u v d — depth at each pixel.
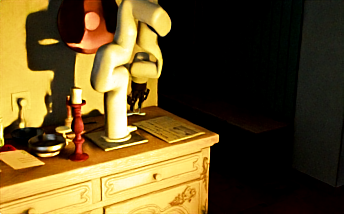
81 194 1.989
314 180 4.060
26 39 2.247
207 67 4.891
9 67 2.235
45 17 2.271
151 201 2.201
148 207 2.195
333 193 3.926
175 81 5.194
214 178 4.210
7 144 2.000
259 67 4.326
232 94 4.659
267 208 3.745
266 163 4.069
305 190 4.028
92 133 2.269
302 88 4.016
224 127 4.238
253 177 4.045
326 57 3.781
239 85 4.562
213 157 4.426
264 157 4.038
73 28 2.274
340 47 3.668
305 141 4.079
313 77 3.910
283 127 4.077
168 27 2.122
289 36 4.001
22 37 2.234
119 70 2.115
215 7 4.657
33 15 2.238
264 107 4.350
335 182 3.901
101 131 2.295
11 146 1.998
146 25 2.139
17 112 2.307
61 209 1.954
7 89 2.254
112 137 2.185
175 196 2.274
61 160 2.009
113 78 2.074
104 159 2.024
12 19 2.190
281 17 4.035
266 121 4.161
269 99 4.286
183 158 2.249
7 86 2.251
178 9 4.935
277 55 4.133
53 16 2.291
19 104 2.280
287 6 3.966
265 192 3.986
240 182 4.146
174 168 2.234
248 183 4.131
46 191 1.918
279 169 4.181
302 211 3.710
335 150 3.852
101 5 2.323
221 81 4.755
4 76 2.232
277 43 4.112
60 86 2.395
